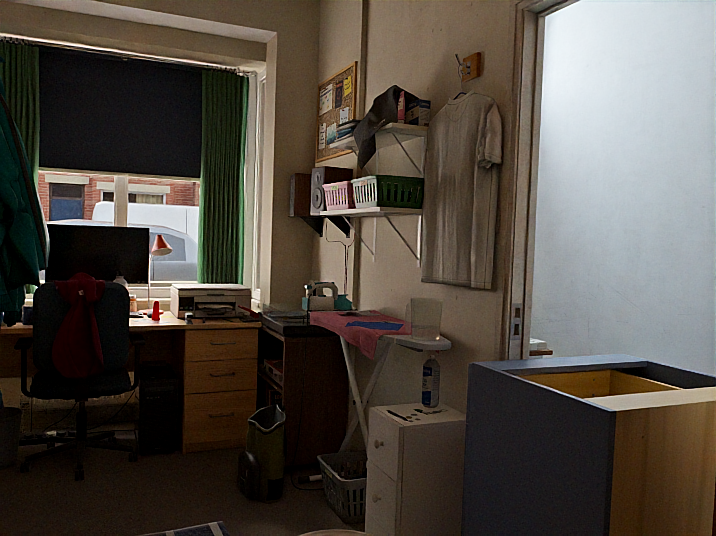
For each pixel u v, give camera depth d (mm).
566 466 1479
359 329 2411
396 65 2909
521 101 2063
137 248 3510
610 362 1933
